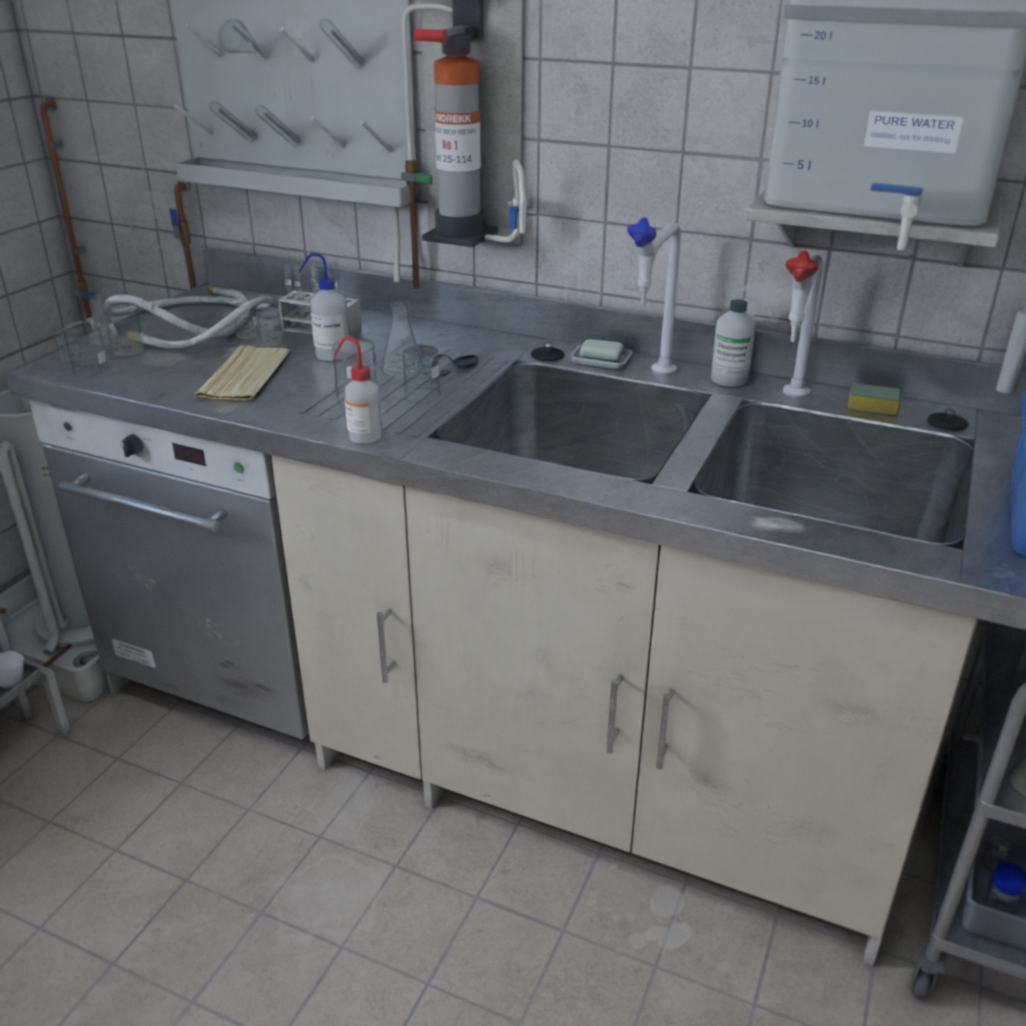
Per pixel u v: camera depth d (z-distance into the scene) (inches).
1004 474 65.80
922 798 64.04
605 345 81.53
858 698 62.46
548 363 81.99
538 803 79.60
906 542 58.60
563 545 66.39
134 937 75.95
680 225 77.81
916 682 60.21
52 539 98.95
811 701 64.04
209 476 77.28
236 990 72.22
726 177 74.69
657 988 72.44
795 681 63.82
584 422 82.49
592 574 66.53
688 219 77.33
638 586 65.43
